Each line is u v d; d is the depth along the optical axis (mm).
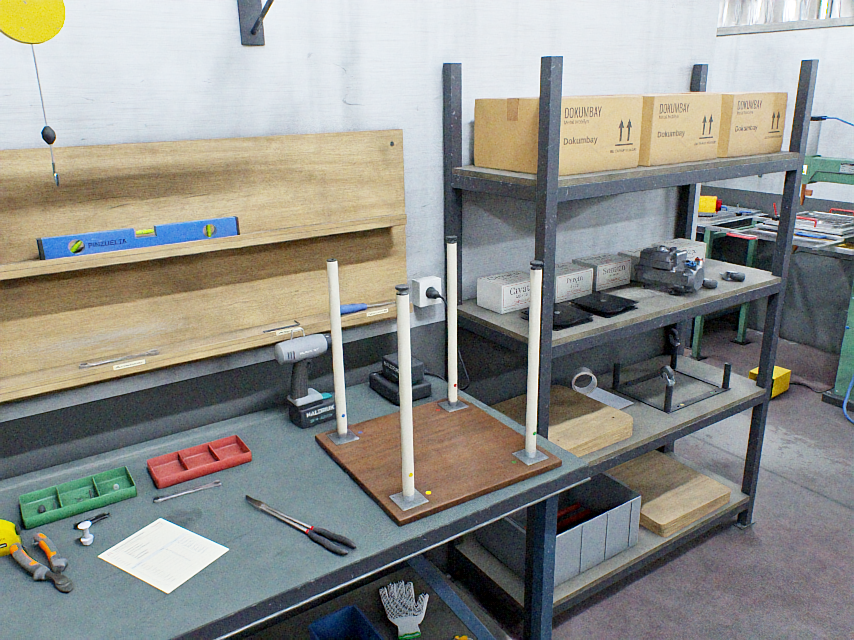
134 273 1696
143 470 1685
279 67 1787
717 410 2496
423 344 2272
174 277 1752
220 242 1704
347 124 1931
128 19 1571
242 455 1698
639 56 2493
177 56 1647
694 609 2404
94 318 1670
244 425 1903
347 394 2086
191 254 1761
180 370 1841
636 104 1951
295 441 1812
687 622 2346
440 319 2286
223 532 1443
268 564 1343
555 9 2232
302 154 1859
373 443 1758
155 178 1668
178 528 1456
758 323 5072
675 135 2072
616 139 1940
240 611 1230
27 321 1592
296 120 1847
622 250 2702
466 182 2053
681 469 2892
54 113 1537
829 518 2891
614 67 2438
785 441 3517
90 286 1648
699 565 2623
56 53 1511
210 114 1721
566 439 2195
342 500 1548
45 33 1123
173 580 1301
